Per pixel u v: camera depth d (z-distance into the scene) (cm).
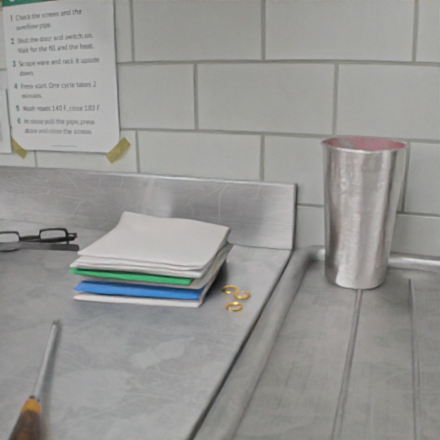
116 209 81.3
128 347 49.0
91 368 45.4
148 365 46.0
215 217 76.1
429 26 60.8
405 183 67.7
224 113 72.9
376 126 66.6
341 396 40.6
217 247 62.8
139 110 77.1
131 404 40.5
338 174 57.1
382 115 66.0
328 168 58.5
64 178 82.9
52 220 86.2
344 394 40.8
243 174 74.7
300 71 67.8
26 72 81.2
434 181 66.2
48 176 83.8
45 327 52.6
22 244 72.5
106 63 76.1
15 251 74.3
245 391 40.0
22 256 72.4
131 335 51.2
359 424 37.6
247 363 43.1
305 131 69.9
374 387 42.1
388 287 61.2
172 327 52.8
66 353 47.8
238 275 65.5
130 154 79.8
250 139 72.8
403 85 64.0
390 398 40.5
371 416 38.4
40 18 77.5
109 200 81.2
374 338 49.8
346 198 57.3
